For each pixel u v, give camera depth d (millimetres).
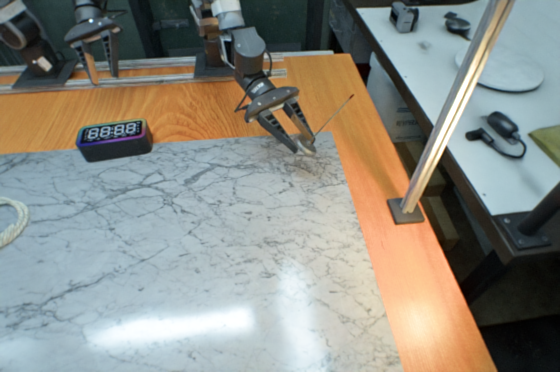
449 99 470
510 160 756
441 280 578
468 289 825
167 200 683
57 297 546
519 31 1161
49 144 789
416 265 597
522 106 895
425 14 1280
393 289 567
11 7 812
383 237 634
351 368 485
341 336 514
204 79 966
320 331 519
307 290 563
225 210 669
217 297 552
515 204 672
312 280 575
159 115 867
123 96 920
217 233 634
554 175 727
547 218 570
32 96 915
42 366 478
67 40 754
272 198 691
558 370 1147
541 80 939
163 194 693
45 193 690
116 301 544
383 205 685
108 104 895
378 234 639
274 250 612
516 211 660
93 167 741
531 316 1114
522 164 748
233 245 617
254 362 488
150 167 743
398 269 591
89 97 915
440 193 1366
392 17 1197
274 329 520
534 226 592
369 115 880
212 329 518
